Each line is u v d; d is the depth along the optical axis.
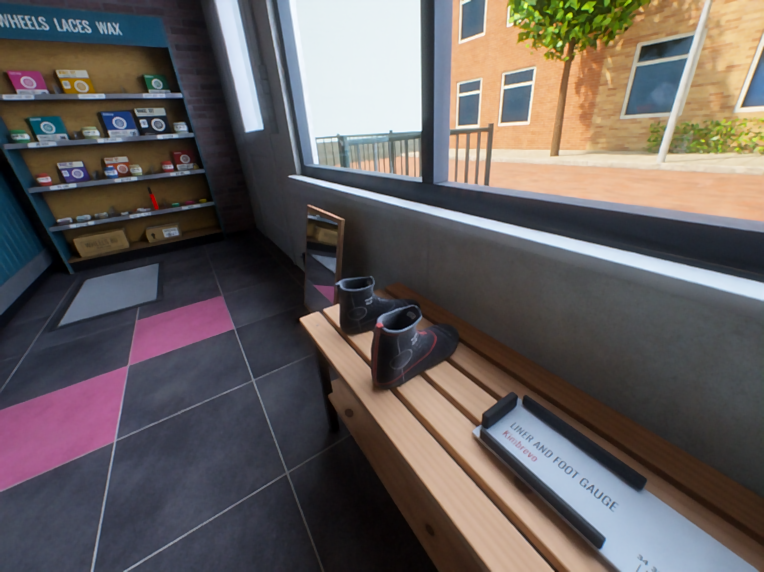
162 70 2.790
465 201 0.867
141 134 2.851
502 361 0.737
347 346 0.829
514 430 0.559
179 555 0.804
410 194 1.068
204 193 3.277
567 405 0.613
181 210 3.213
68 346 1.705
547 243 0.604
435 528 0.665
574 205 0.626
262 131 2.290
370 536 0.813
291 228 2.368
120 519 0.892
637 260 0.508
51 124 2.480
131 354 1.600
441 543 0.641
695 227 0.483
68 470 1.040
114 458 1.069
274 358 1.493
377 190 1.250
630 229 0.556
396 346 0.626
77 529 0.876
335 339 0.860
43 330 1.878
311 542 0.811
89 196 2.793
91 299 2.210
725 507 0.441
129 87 2.708
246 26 1.872
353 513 0.865
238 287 2.238
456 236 0.879
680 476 0.482
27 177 2.465
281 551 0.797
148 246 2.948
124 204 2.945
